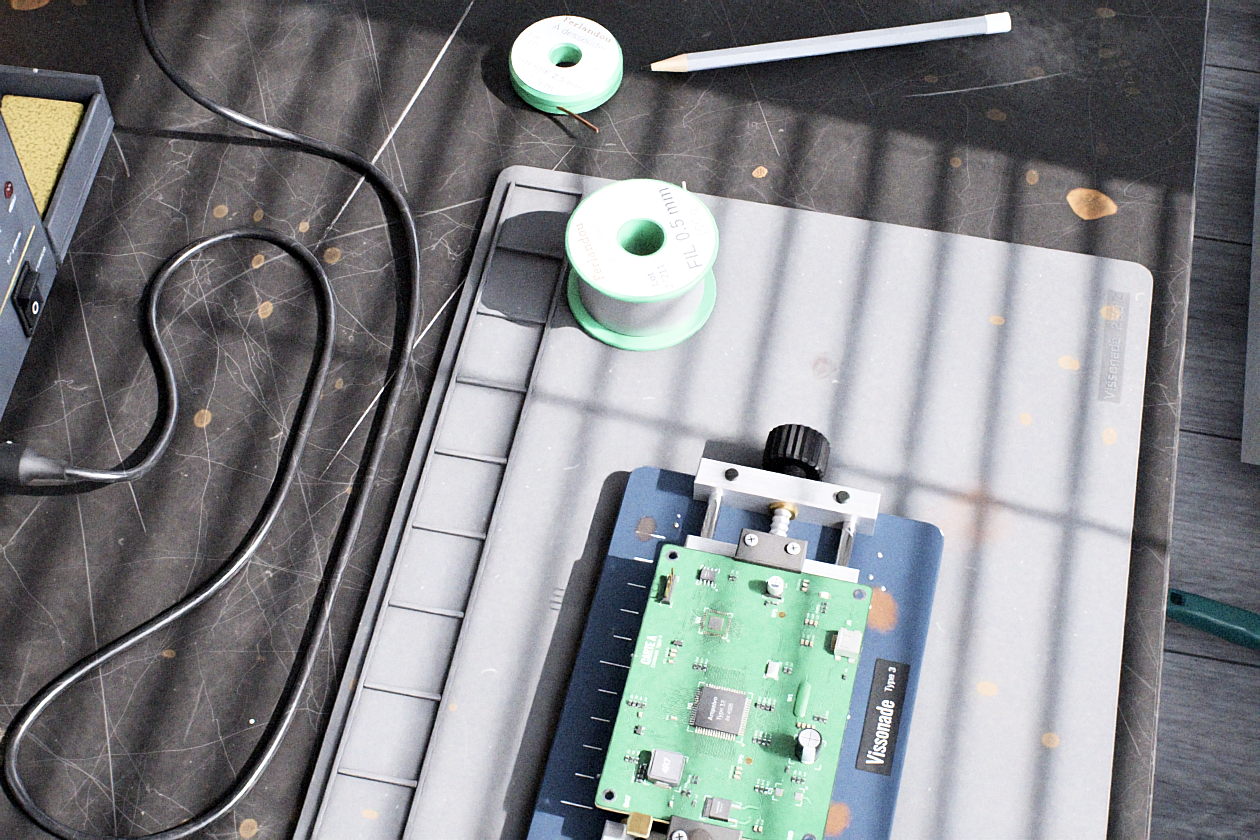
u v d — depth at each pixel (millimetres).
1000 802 678
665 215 769
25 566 727
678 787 653
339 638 712
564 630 711
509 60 844
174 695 700
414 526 731
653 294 749
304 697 700
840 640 677
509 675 702
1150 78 854
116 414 762
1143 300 789
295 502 742
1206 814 1466
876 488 743
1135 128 839
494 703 696
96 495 743
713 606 688
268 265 799
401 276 797
